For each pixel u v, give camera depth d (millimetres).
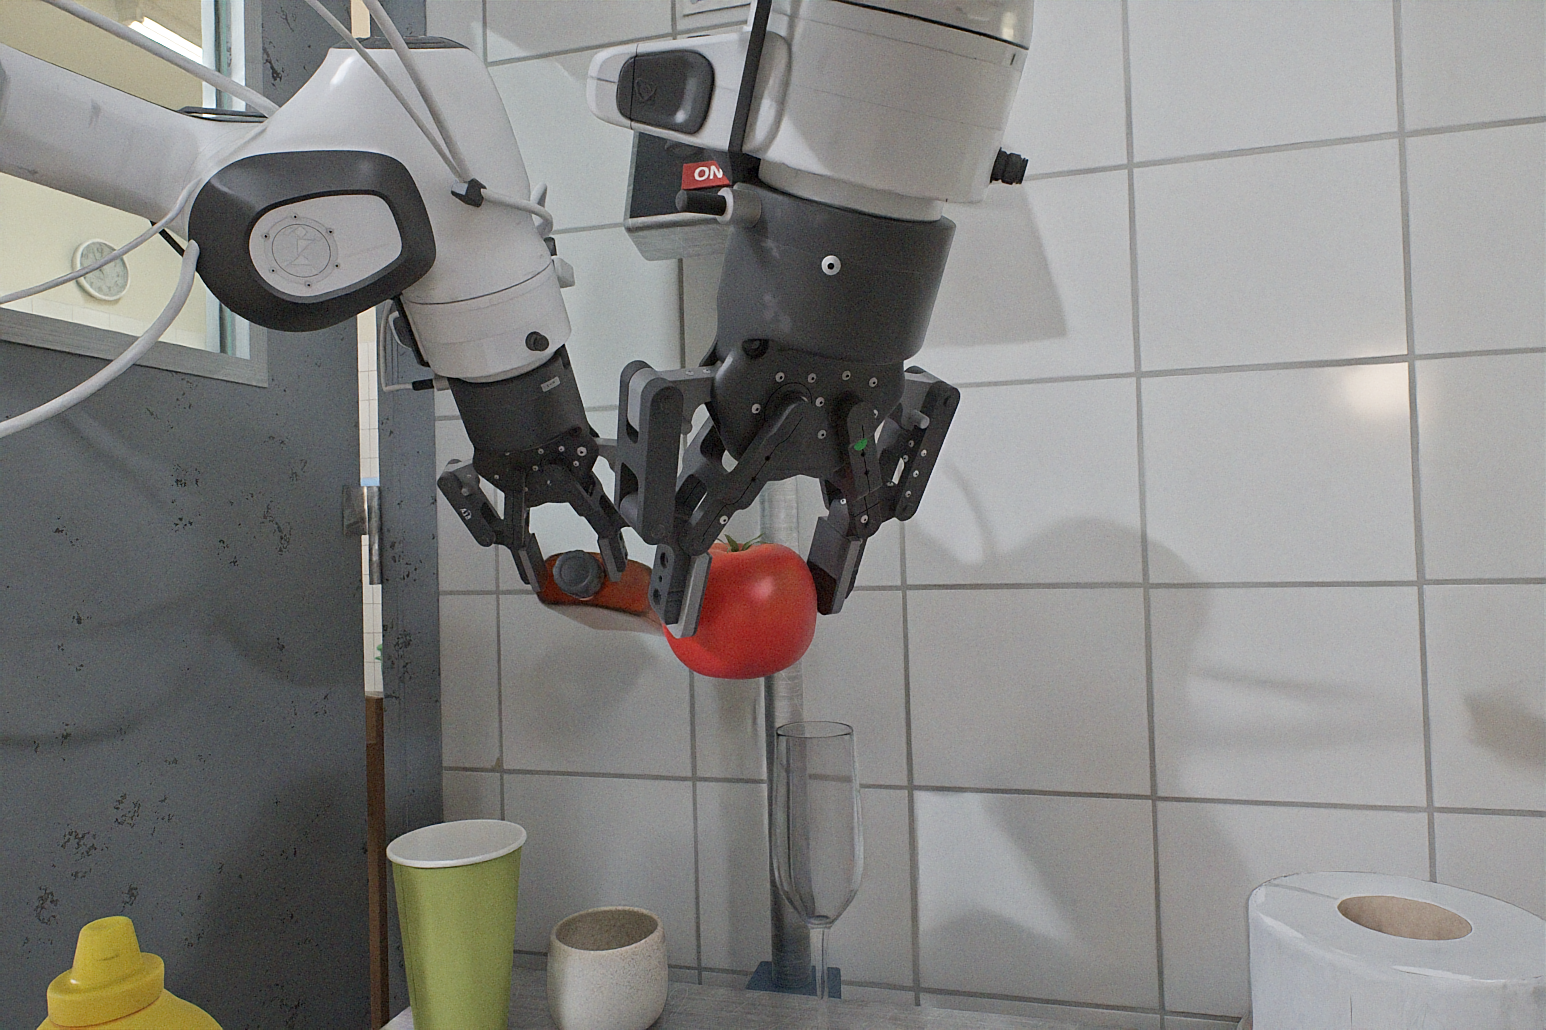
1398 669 760
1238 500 791
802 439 355
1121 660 813
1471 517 749
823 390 349
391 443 991
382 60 481
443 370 571
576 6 949
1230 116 797
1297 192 783
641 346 927
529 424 591
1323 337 777
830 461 367
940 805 849
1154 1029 802
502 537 669
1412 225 762
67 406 424
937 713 851
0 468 627
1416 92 762
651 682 920
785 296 310
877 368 358
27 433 646
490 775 962
